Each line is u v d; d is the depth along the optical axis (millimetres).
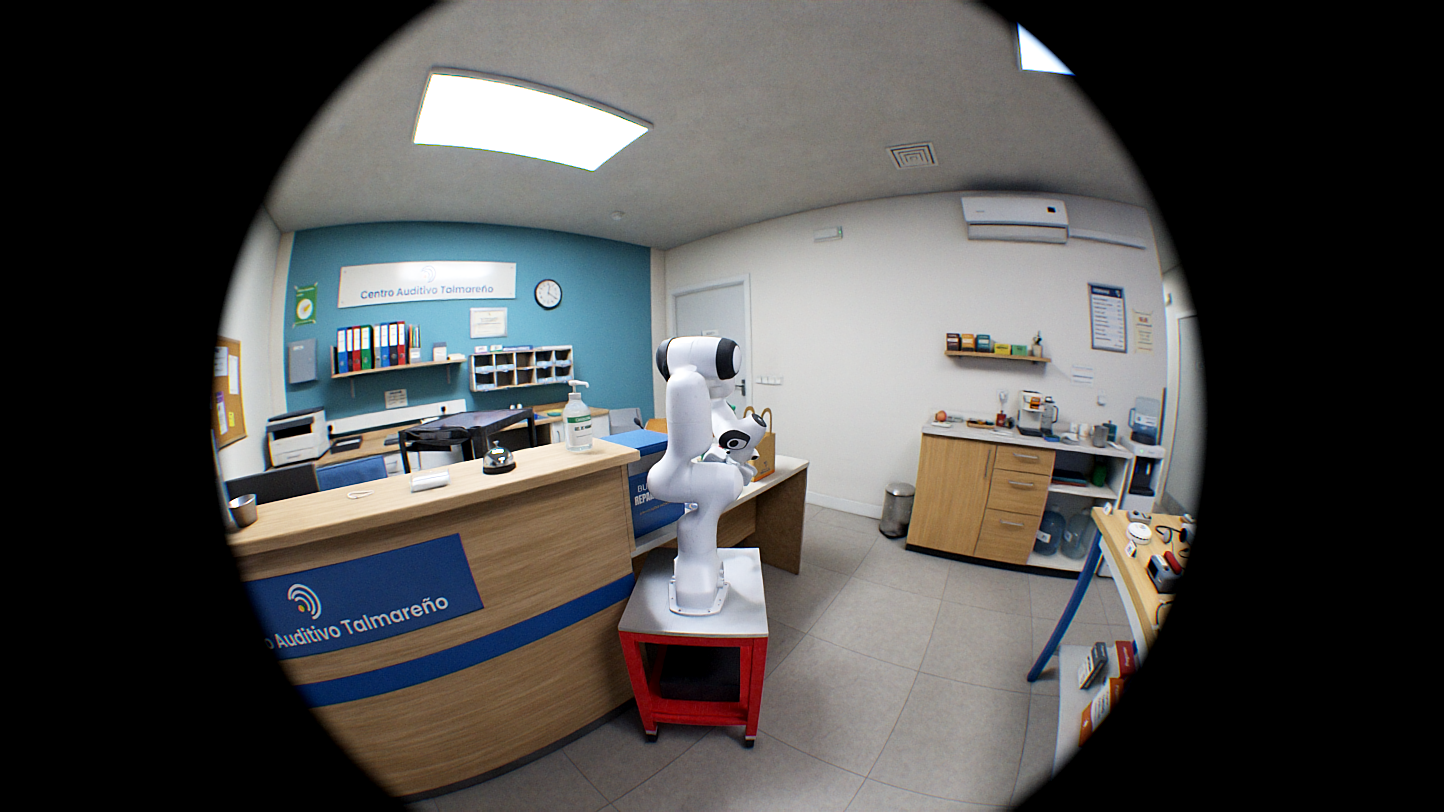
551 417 2625
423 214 1778
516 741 659
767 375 3202
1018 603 1276
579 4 515
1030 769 348
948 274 2006
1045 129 729
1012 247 1620
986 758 518
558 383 3098
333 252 1330
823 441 2925
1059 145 774
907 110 1085
